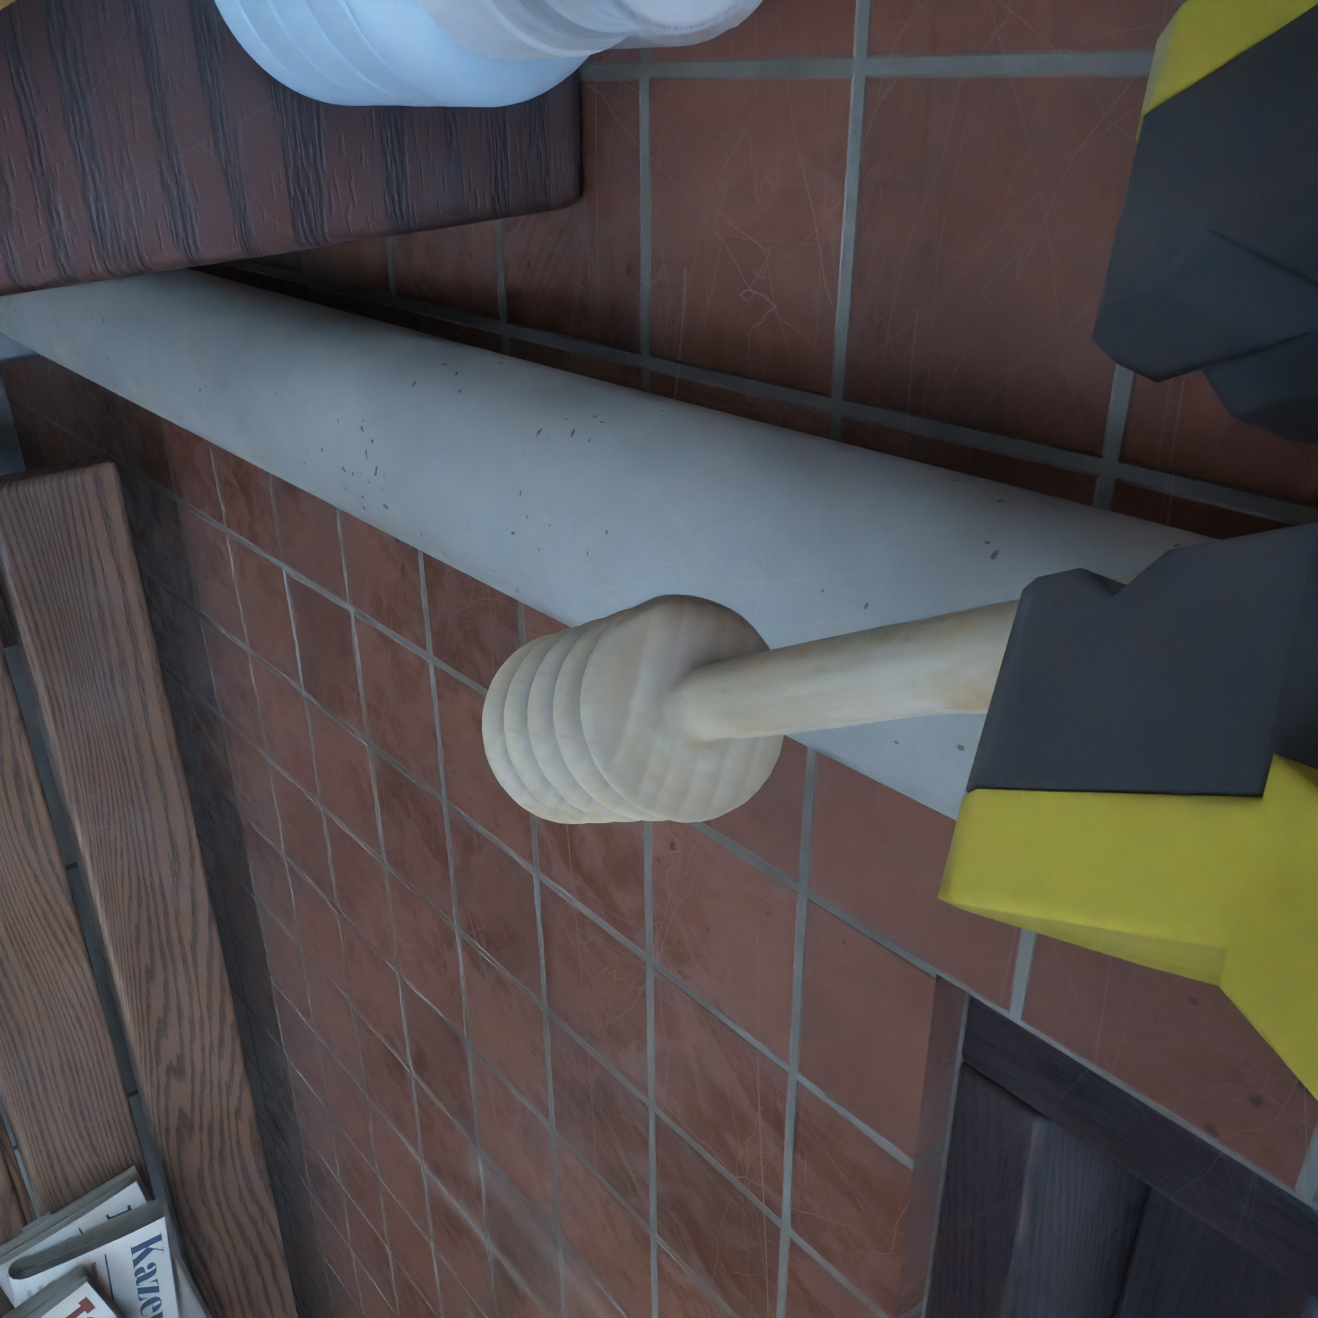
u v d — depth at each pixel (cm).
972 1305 42.1
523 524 32.4
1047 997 33.2
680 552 27.9
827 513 25.5
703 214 34.4
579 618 32.1
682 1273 55.6
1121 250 5.7
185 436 74.0
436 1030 71.2
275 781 81.1
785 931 41.5
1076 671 5.1
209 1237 99.4
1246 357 6.1
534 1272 70.5
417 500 36.5
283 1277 105.7
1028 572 22.1
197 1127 94.5
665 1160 53.5
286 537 66.2
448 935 65.4
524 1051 62.0
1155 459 26.2
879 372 31.2
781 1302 49.4
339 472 40.4
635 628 11.1
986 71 26.5
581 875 51.6
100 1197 90.3
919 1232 42.0
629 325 38.3
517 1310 74.7
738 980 44.7
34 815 78.0
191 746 95.1
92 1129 89.4
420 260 46.8
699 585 27.5
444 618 54.3
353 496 40.6
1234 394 6.2
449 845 61.6
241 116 31.7
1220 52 5.4
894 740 24.1
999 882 5.2
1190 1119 30.8
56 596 73.6
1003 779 5.4
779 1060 44.2
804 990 41.7
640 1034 51.8
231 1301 103.4
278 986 96.4
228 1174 98.0
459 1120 72.7
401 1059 77.9
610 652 11.0
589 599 31.1
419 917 67.9
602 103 36.3
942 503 24.4
